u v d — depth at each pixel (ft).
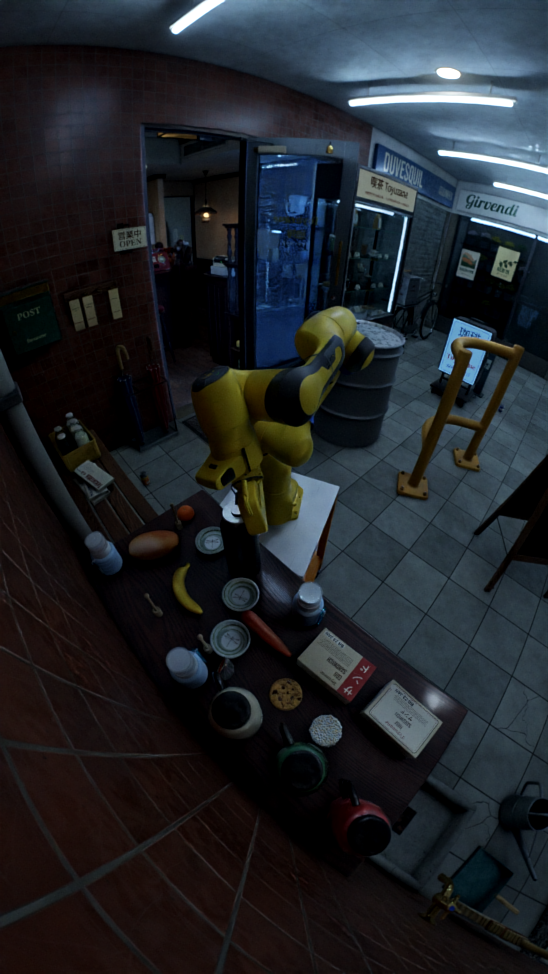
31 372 5.180
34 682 0.526
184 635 2.329
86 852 0.244
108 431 7.388
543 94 2.710
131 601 2.472
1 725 0.318
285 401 1.637
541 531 4.672
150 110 3.620
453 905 1.028
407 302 11.831
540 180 7.720
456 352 5.392
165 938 0.175
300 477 4.244
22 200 3.263
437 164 10.212
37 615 0.820
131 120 3.555
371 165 8.220
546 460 4.408
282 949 0.275
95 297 5.410
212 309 10.205
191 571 2.756
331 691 2.061
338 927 0.485
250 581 2.667
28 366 5.069
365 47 2.842
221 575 2.760
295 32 2.541
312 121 5.880
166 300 11.264
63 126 2.869
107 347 6.244
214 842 0.605
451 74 3.148
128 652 1.968
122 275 5.563
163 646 2.239
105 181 4.087
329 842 1.336
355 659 2.144
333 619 2.545
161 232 11.878
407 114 5.649
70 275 4.761
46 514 2.207
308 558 3.364
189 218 14.558
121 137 3.684
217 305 9.872
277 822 1.395
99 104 2.971
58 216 3.911
